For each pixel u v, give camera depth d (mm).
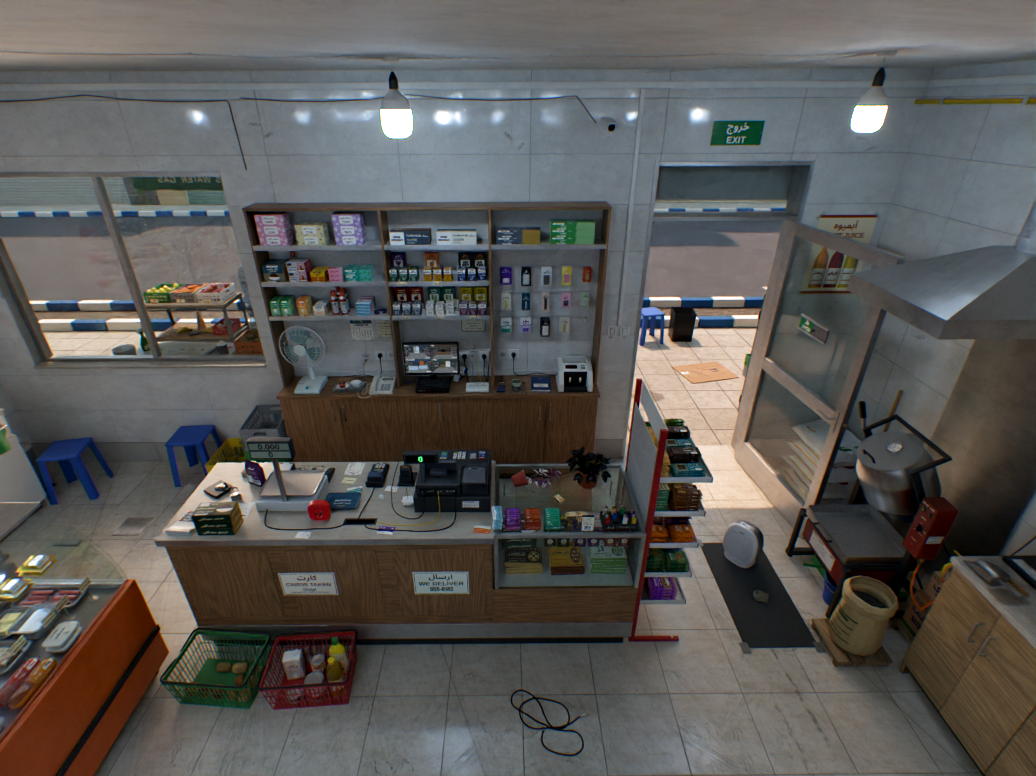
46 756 2224
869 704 2863
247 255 3970
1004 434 2950
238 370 4419
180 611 3405
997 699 2404
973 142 3146
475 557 2808
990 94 3035
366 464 3278
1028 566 2519
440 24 1496
